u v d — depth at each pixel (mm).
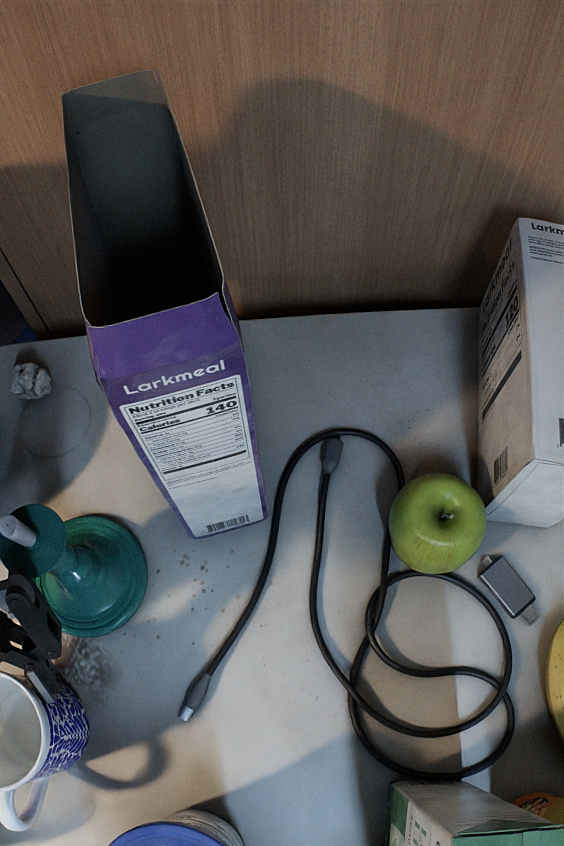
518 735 407
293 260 562
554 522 457
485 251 558
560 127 410
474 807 283
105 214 391
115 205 387
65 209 471
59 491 503
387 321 563
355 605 457
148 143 348
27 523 366
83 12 308
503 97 387
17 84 350
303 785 401
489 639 440
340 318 565
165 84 370
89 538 469
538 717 412
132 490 501
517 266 431
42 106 372
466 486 426
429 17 327
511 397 417
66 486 504
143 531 486
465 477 497
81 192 335
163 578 470
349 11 324
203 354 245
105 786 402
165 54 347
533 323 395
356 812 390
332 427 519
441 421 518
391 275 590
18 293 568
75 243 244
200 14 321
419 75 372
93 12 309
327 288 606
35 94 361
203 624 454
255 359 549
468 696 423
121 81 295
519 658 432
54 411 535
